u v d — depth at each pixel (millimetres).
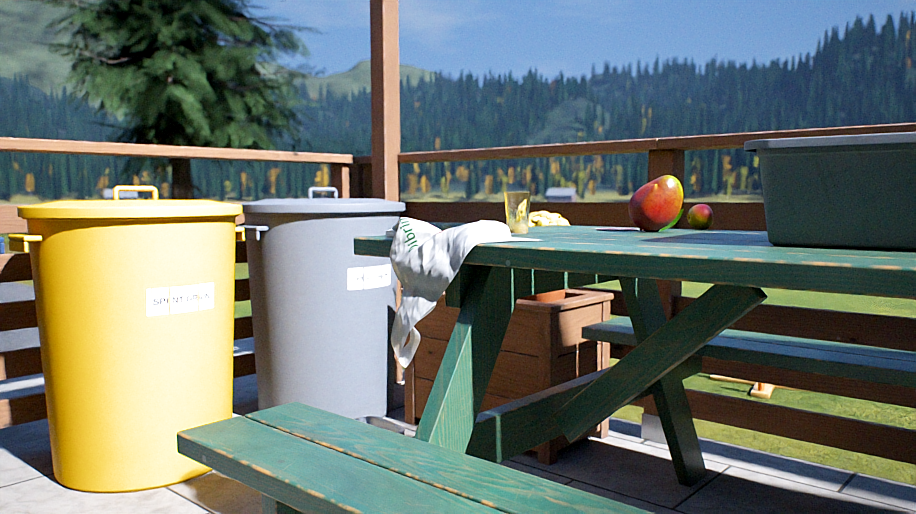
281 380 2539
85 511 1901
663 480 2092
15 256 2282
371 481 990
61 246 1927
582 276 1619
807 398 2927
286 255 2465
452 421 1250
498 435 1415
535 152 2639
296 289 2473
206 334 2102
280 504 1035
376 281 2574
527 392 2255
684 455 1997
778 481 2081
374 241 1424
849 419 2046
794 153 1107
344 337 2517
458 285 1306
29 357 2327
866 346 1855
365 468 1037
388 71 3061
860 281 854
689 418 2009
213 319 2124
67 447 2018
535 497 936
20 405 2315
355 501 925
